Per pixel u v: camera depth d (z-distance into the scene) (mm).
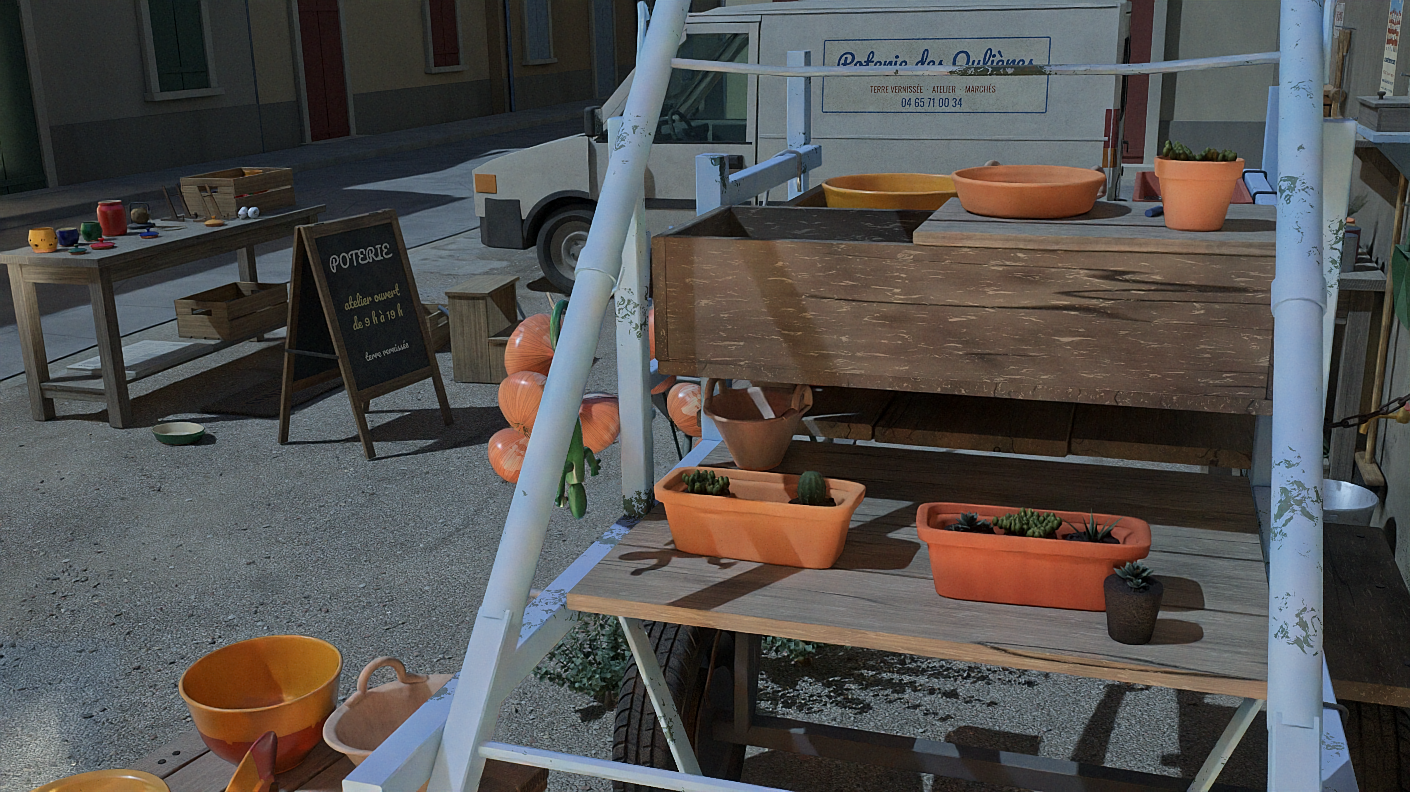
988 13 7290
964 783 3071
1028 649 1326
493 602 1281
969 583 1429
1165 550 1560
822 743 2737
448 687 1307
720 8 7941
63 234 5969
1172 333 1498
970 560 1419
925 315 1583
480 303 6413
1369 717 2278
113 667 3719
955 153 7441
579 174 8192
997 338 1563
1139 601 1307
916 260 1569
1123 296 1504
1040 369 1557
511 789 2267
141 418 6070
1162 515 1667
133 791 2196
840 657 3684
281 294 7090
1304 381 1185
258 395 6330
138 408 6237
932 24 7389
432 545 4534
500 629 1269
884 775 3111
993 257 1539
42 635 3920
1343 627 2156
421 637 3856
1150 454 1901
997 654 1334
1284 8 1394
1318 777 1034
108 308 5786
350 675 3641
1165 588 1458
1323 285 1231
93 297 5767
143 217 6474
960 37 7344
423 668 3673
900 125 7515
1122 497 1732
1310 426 1166
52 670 3711
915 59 7438
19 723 3430
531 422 1626
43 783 3155
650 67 1565
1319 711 1061
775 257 1623
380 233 5634
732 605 1439
